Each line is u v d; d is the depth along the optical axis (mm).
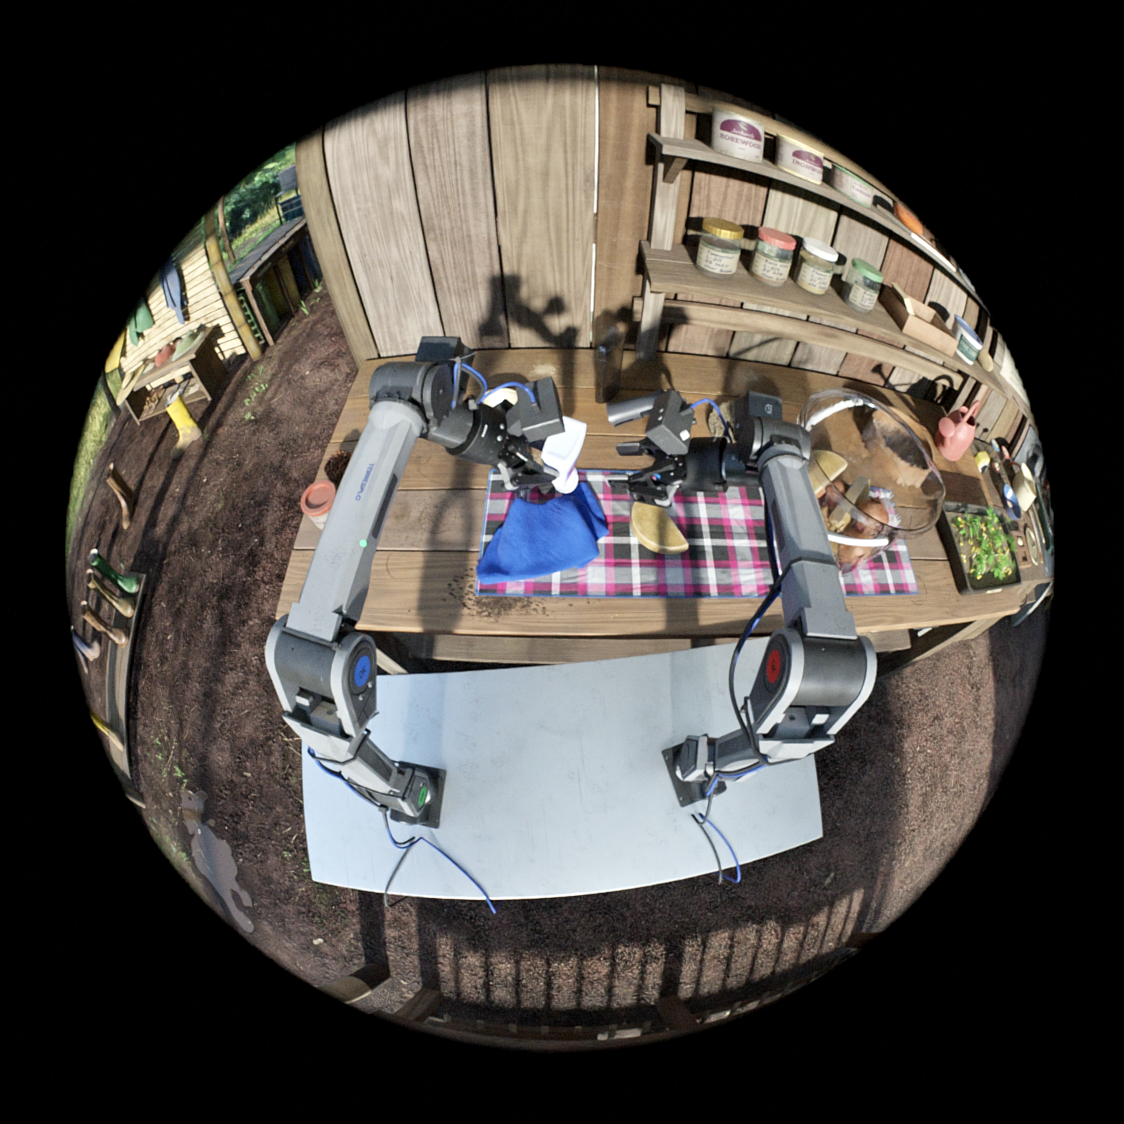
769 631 779
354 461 389
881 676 1448
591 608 806
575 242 867
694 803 634
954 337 678
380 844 602
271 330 2588
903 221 486
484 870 590
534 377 1077
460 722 700
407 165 652
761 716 338
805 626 322
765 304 746
